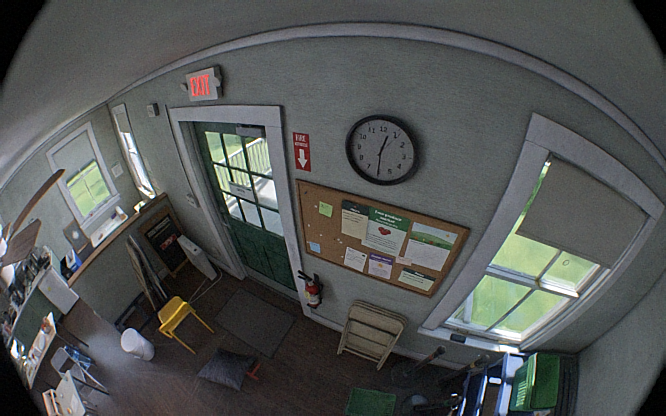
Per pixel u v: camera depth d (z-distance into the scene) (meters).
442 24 0.437
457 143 0.725
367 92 0.763
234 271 2.595
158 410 1.149
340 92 0.806
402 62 0.641
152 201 2.213
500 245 0.842
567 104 0.419
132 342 1.440
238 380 1.509
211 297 2.435
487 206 0.800
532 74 0.444
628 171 0.320
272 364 1.885
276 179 1.230
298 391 1.682
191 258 2.581
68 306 1.512
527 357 1.083
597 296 0.626
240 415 1.396
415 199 0.946
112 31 0.130
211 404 1.419
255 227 1.915
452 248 0.987
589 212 0.534
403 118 0.766
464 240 0.924
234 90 1.004
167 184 2.196
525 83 0.477
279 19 0.502
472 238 0.917
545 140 0.525
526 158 0.600
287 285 2.371
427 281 1.192
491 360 1.467
